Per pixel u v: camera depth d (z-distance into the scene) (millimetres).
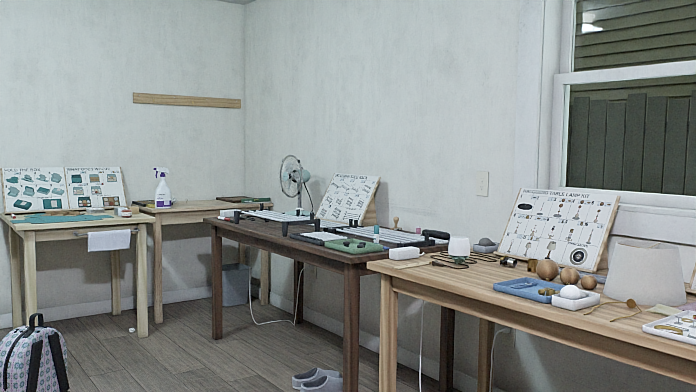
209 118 4459
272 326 3852
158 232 3836
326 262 2591
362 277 3489
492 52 2651
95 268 4049
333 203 3444
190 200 4419
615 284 1770
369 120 3378
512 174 2589
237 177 4635
